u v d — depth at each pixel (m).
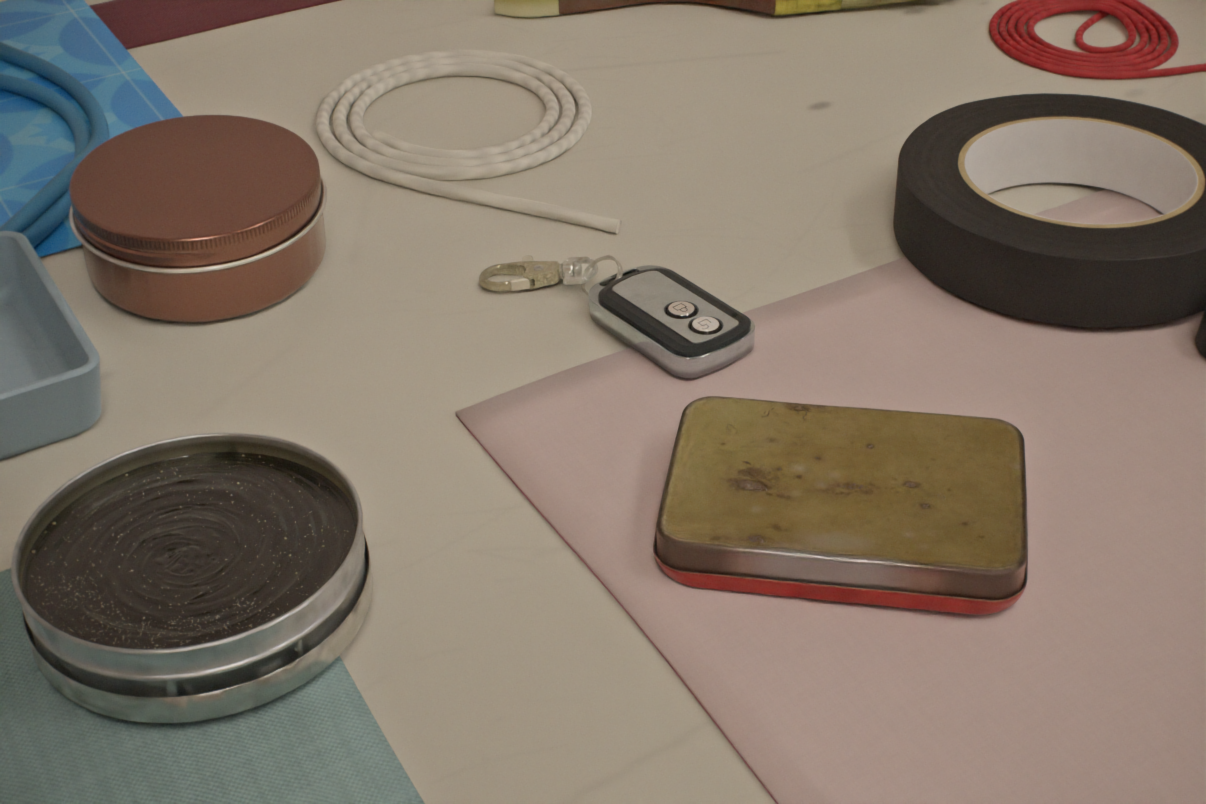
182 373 0.519
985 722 0.404
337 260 0.571
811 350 0.527
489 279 0.562
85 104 0.646
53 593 0.411
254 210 0.530
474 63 0.685
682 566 0.437
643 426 0.496
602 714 0.408
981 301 0.543
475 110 0.659
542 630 0.431
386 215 0.595
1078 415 0.501
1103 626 0.430
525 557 0.453
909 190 0.557
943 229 0.543
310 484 0.446
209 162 0.553
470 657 0.423
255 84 0.676
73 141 0.634
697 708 0.410
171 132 0.568
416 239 0.582
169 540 0.427
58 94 0.651
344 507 0.438
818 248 0.579
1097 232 0.532
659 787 0.390
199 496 0.442
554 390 0.510
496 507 0.469
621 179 0.617
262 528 0.431
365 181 0.614
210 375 0.518
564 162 0.626
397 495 0.473
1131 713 0.406
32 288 0.531
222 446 0.456
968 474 0.450
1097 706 0.408
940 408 0.503
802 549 0.429
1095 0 0.735
